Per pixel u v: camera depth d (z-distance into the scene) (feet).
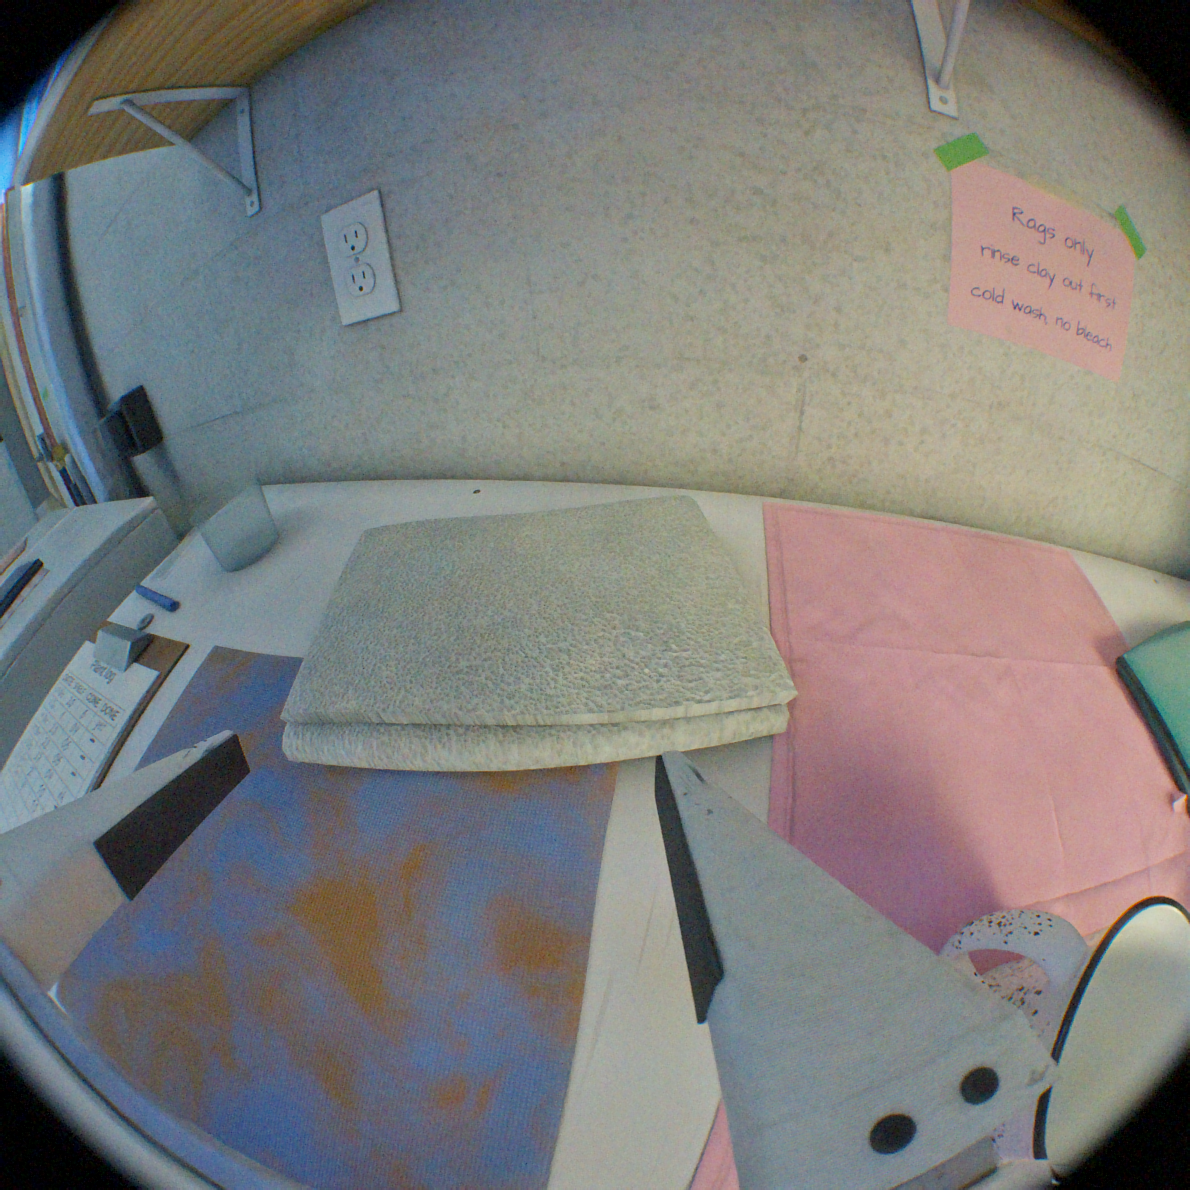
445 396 1.180
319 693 0.571
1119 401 0.558
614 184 0.718
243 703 0.703
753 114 0.530
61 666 0.935
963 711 0.571
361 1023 0.316
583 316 0.952
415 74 0.533
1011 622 0.691
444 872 0.486
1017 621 0.689
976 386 0.759
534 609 0.672
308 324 1.085
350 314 1.033
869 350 0.815
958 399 0.799
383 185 0.769
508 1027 0.332
